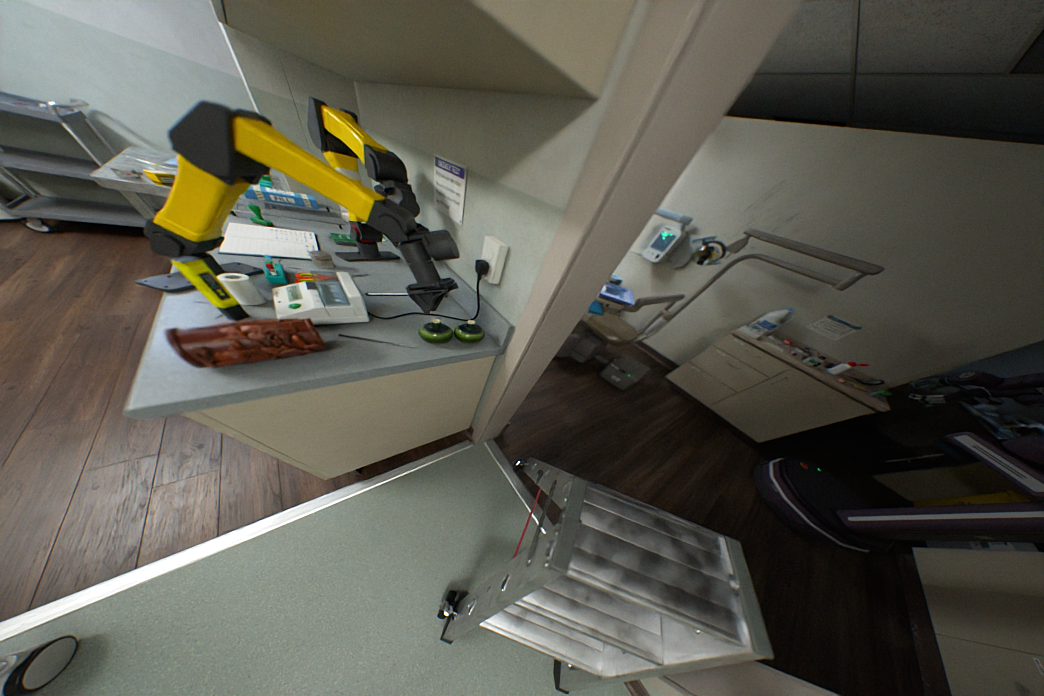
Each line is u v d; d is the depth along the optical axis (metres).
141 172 0.965
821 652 0.975
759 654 0.394
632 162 0.291
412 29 0.283
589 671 0.597
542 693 0.703
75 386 0.965
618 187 0.312
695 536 0.530
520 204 0.451
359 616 0.718
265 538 0.788
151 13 1.350
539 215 0.425
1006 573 1.118
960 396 1.139
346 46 0.460
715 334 2.158
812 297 1.649
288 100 0.871
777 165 1.578
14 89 1.343
